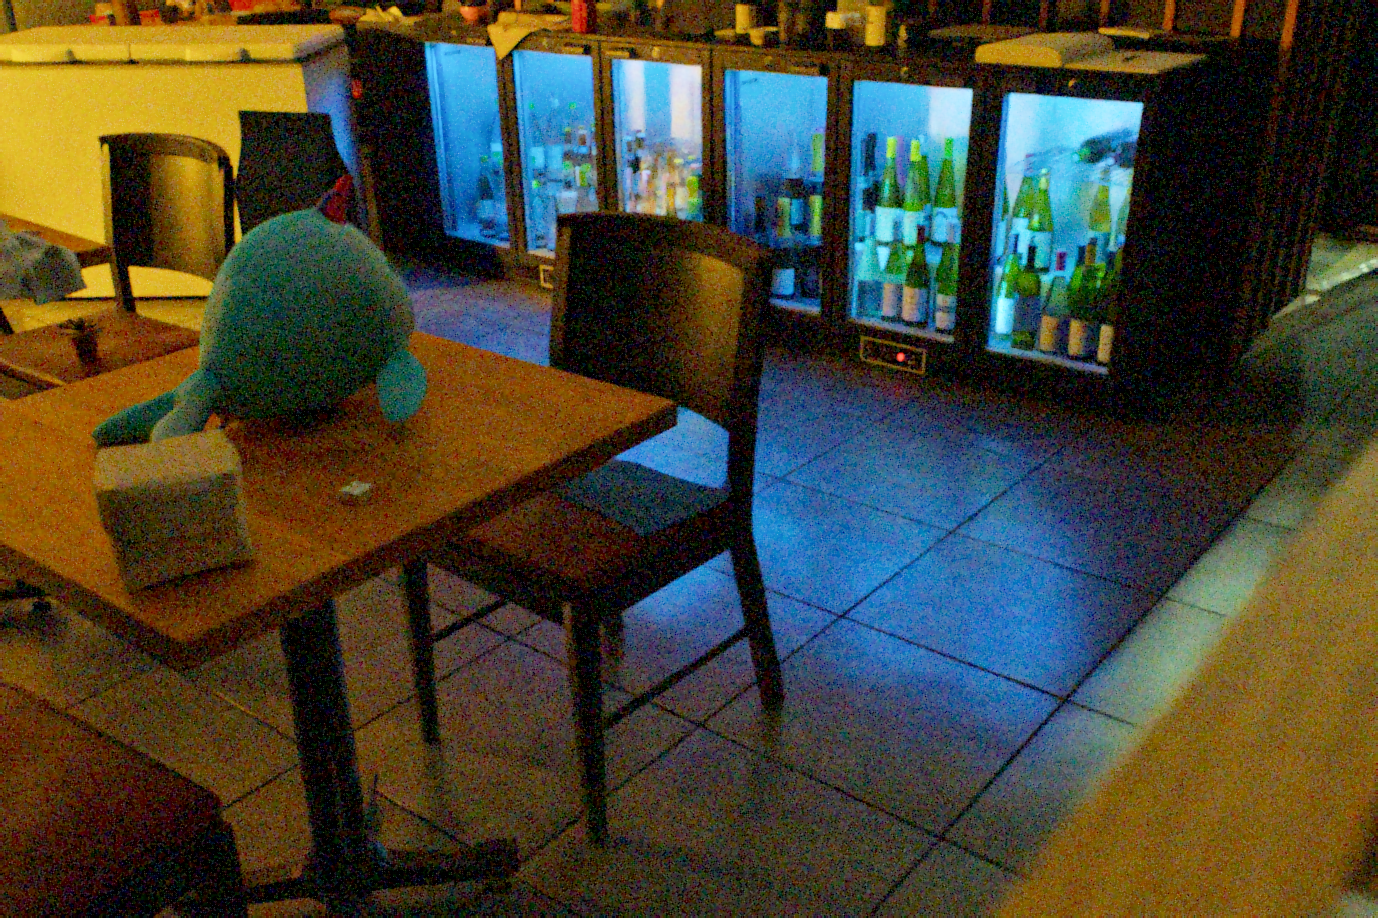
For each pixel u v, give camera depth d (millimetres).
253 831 2040
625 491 2059
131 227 2977
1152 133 3133
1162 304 3488
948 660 2442
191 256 2923
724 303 2038
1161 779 257
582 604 1824
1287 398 3612
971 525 2945
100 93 4337
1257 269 3708
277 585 1227
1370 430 3398
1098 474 3181
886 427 3475
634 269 2165
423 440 1540
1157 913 224
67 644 2554
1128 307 3313
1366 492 372
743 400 1991
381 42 4862
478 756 2200
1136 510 3000
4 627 2618
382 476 1448
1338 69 3825
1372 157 4635
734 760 2176
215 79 4314
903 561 2796
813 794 2093
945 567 2769
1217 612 2585
